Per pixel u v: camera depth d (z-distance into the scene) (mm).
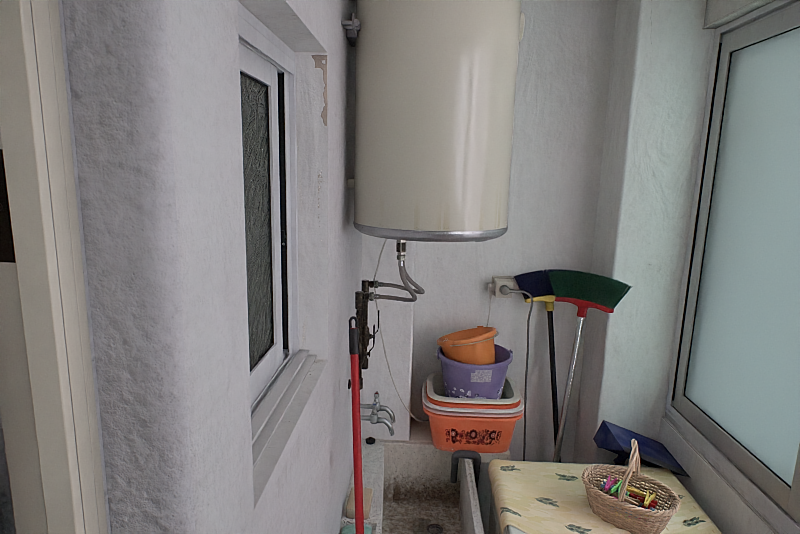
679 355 1877
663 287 1848
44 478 444
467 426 1913
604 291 1821
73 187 434
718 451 1588
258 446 833
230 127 568
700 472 1664
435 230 1280
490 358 1943
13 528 509
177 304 469
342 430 1538
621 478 1576
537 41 1924
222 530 584
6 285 424
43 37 394
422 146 1245
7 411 446
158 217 448
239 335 619
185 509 507
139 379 475
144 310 462
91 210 446
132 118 430
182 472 498
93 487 474
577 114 1967
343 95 1352
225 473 587
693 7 1672
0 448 493
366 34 1284
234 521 622
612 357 1904
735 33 1583
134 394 478
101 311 463
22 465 455
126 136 433
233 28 568
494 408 1884
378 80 1268
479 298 2117
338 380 1426
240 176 605
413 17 1197
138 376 474
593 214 2036
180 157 454
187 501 507
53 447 439
